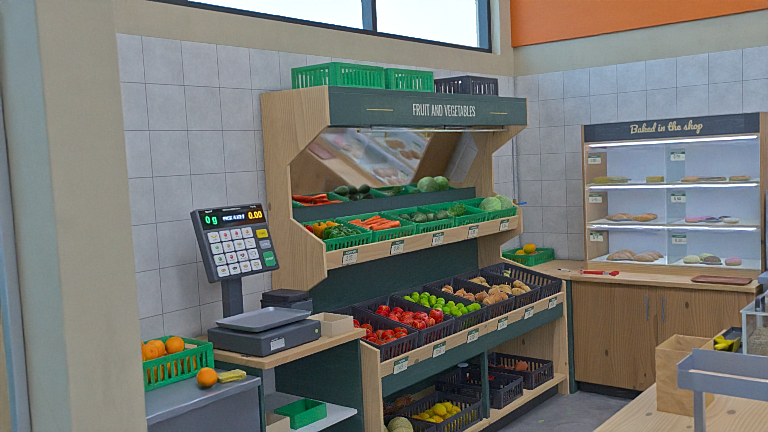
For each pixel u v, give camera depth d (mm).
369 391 3463
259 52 3726
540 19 5562
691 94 4988
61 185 1045
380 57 4480
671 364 2221
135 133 3185
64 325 1051
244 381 2907
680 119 4659
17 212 1099
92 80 1079
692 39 4954
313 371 3637
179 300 3368
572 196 5567
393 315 4005
